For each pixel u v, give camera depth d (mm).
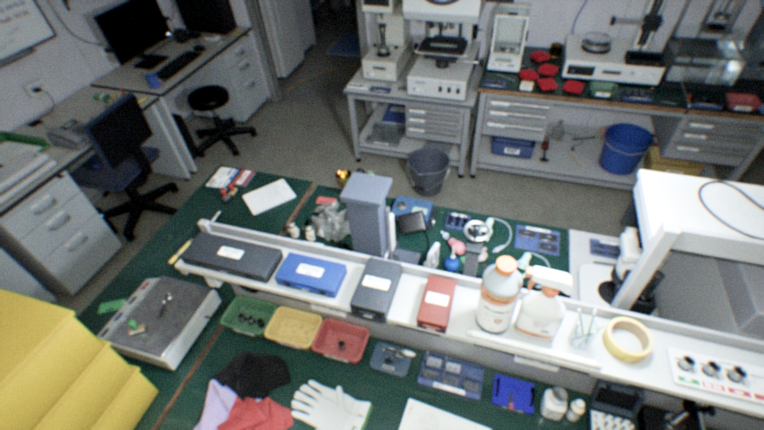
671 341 974
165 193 3187
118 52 2926
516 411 1254
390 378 1340
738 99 2415
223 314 1537
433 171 3197
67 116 2704
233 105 3805
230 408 1277
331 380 1344
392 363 1355
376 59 2986
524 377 1325
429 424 1237
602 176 2937
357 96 3008
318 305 1344
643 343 962
